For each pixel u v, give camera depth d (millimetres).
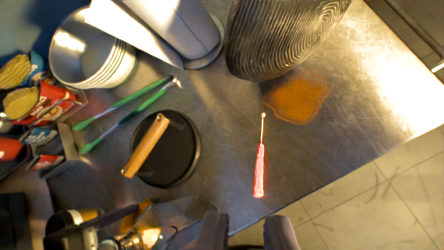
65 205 593
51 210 597
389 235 1069
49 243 320
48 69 618
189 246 479
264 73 394
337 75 456
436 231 1023
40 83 568
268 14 296
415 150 1100
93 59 614
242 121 496
